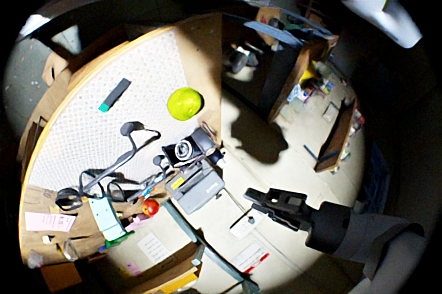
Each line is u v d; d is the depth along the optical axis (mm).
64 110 73
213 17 127
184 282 364
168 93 195
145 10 396
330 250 90
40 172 60
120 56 95
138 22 242
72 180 127
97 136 138
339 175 746
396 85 478
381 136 889
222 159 491
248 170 768
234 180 759
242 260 575
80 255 253
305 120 917
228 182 755
